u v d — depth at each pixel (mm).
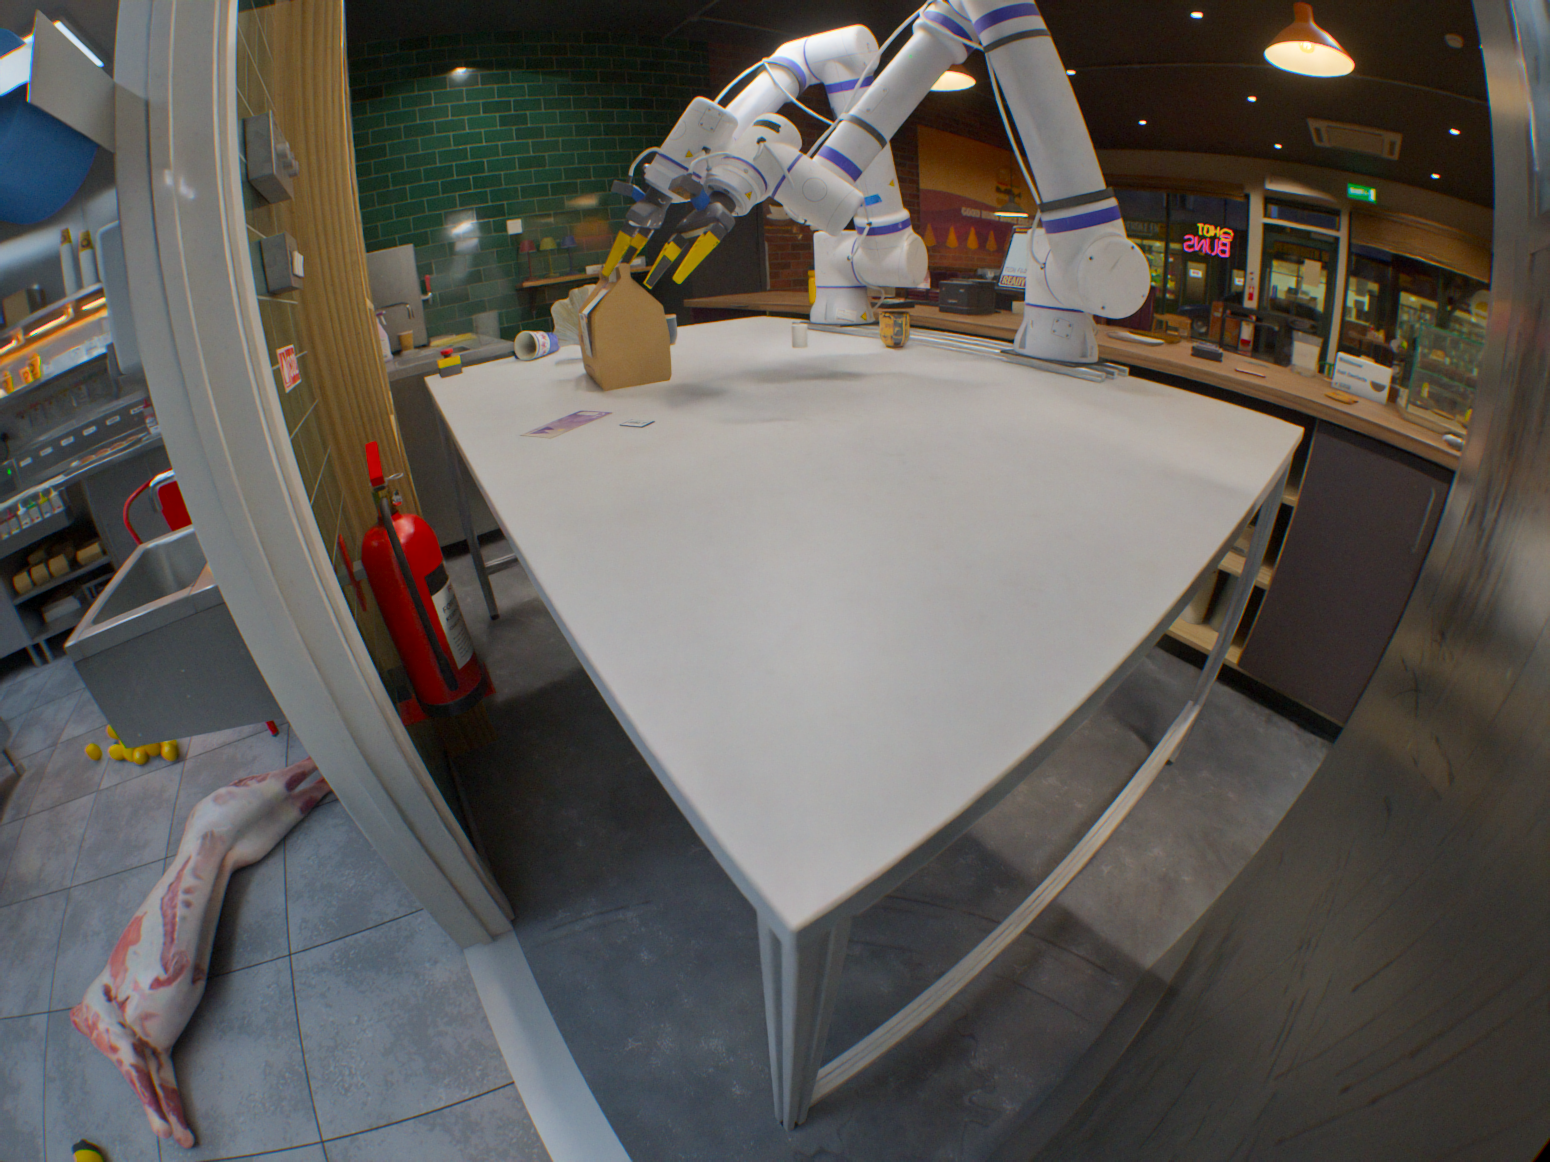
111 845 947
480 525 2505
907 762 268
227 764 1328
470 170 2854
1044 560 428
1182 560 409
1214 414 832
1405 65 1002
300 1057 642
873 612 385
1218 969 379
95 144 258
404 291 2701
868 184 1334
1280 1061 145
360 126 2365
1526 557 125
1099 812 1125
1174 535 448
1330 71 743
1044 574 410
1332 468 960
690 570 451
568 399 1055
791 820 244
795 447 702
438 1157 541
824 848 229
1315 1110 85
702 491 594
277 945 855
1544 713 76
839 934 252
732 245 3393
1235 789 1071
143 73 256
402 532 872
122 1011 469
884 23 2863
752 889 220
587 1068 737
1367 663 943
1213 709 1326
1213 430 742
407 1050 717
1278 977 231
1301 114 2406
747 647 361
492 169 2924
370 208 2621
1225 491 530
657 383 1113
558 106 2951
